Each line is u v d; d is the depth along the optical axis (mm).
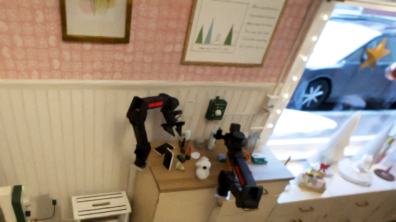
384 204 2405
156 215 1660
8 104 1469
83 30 1308
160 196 1551
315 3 1469
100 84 1501
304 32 1600
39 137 1647
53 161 1789
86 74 1466
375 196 2261
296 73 1760
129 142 1833
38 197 1966
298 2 1473
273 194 1816
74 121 1632
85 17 1273
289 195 2008
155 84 1579
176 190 1529
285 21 1528
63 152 1763
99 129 1710
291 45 1637
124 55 1446
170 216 1715
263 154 1821
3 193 1290
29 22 1244
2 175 1766
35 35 1285
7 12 1200
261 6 1431
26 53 1327
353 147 2595
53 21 1264
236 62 1616
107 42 1354
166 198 1575
